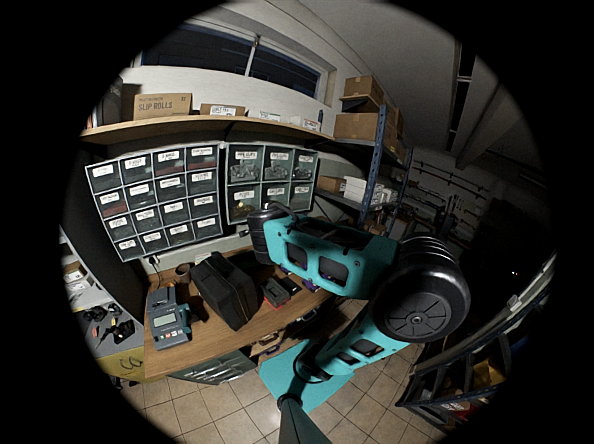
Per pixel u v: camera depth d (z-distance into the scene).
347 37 0.366
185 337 0.346
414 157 2.913
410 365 0.839
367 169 1.567
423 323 0.075
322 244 0.143
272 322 0.586
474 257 2.063
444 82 0.418
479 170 1.556
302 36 0.336
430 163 2.610
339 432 0.352
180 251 0.635
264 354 0.911
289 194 0.873
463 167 1.725
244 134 0.623
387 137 0.690
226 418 0.343
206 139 0.499
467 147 1.068
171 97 0.187
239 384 0.652
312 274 0.163
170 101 0.194
